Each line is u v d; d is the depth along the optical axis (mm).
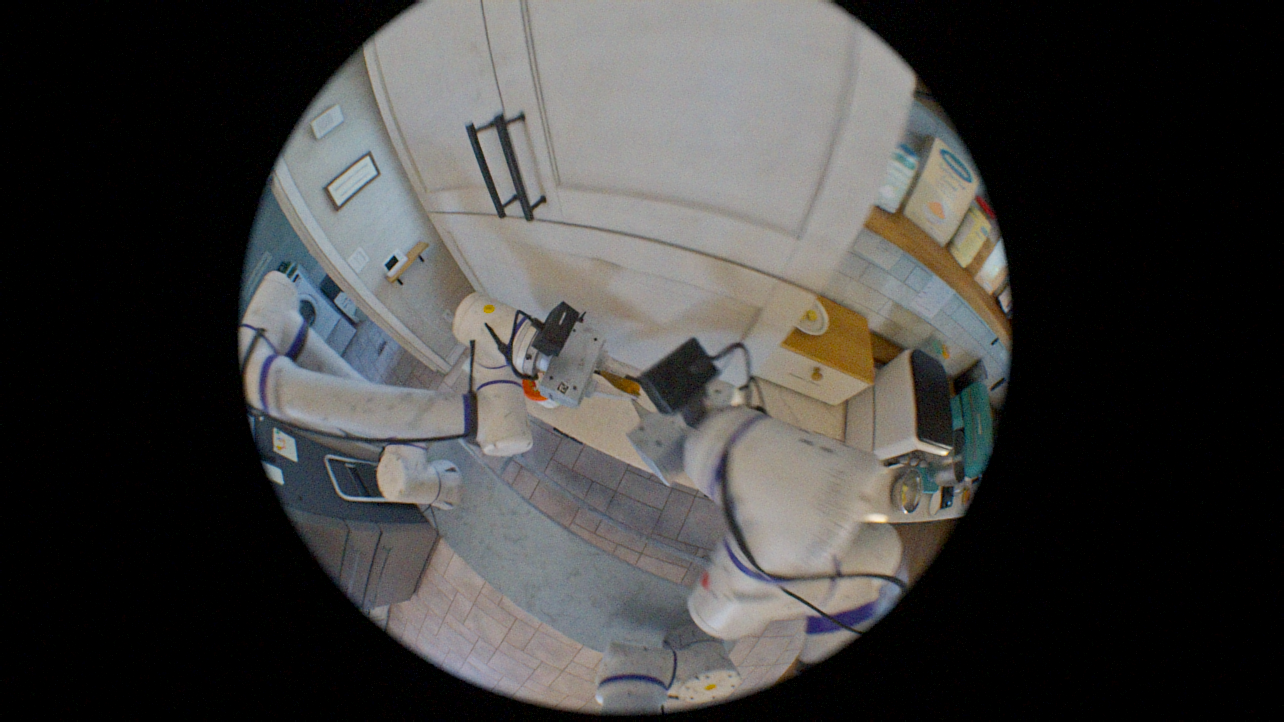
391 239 1023
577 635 367
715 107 156
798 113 124
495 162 291
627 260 361
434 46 119
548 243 404
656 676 153
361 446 980
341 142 426
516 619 732
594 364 423
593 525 1173
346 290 876
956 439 275
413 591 621
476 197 372
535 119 217
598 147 237
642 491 1284
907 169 161
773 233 226
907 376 355
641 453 258
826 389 576
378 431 242
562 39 129
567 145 246
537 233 393
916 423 278
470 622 632
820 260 217
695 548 1050
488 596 814
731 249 269
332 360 295
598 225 328
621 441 636
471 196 374
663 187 251
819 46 61
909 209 236
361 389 235
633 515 1202
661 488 1287
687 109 168
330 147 378
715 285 325
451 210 435
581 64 154
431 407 311
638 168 243
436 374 1783
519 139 247
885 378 446
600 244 357
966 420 228
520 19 102
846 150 119
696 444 212
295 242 1120
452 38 114
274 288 122
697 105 161
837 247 193
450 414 329
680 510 1199
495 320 370
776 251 240
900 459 307
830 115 108
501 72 165
